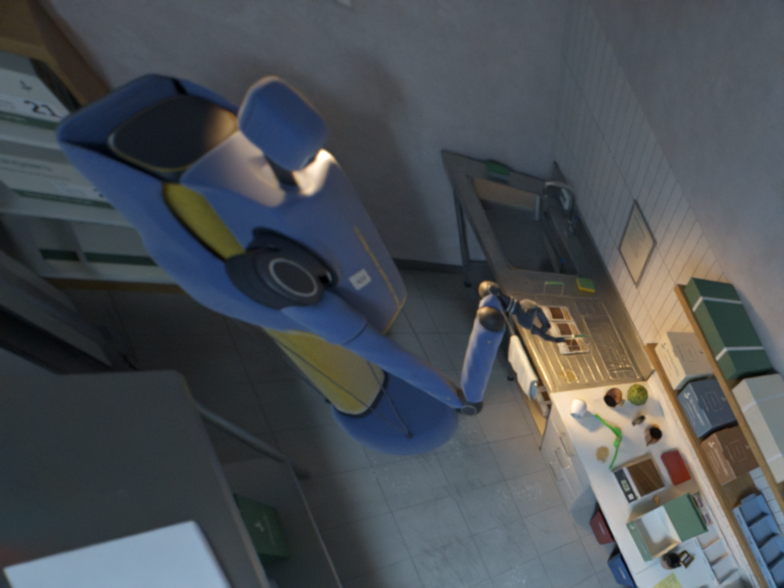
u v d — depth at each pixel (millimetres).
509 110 1643
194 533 838
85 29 1032
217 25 1118
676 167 1270
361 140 1515
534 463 2215
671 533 1604
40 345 1108
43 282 1117
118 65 1107
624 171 1494
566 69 1560
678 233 1375
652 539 1600
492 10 1340
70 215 1176
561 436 1694
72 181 1143
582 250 1955
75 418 810
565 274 1826
